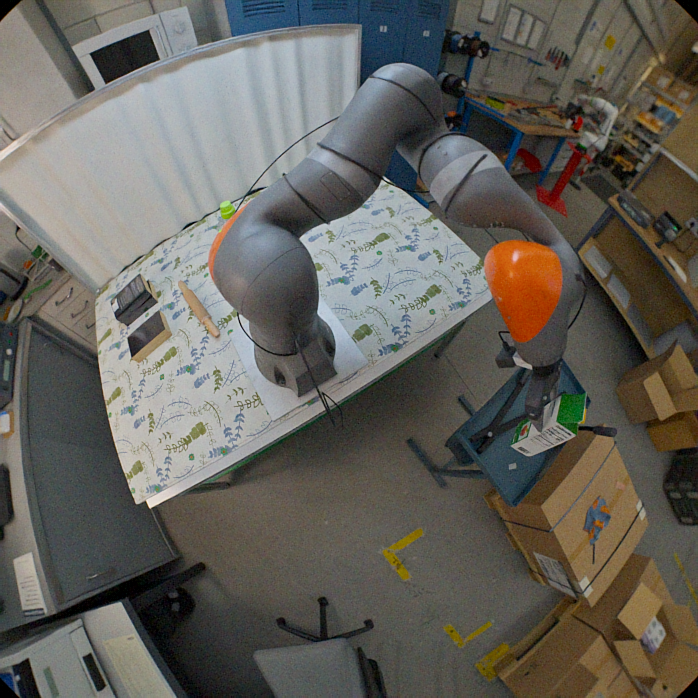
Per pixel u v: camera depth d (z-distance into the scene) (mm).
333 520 1285
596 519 721
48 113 409
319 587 1117
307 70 702
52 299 866
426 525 1265
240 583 1099
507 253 313
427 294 896
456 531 1240
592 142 1500
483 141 2417
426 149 352
